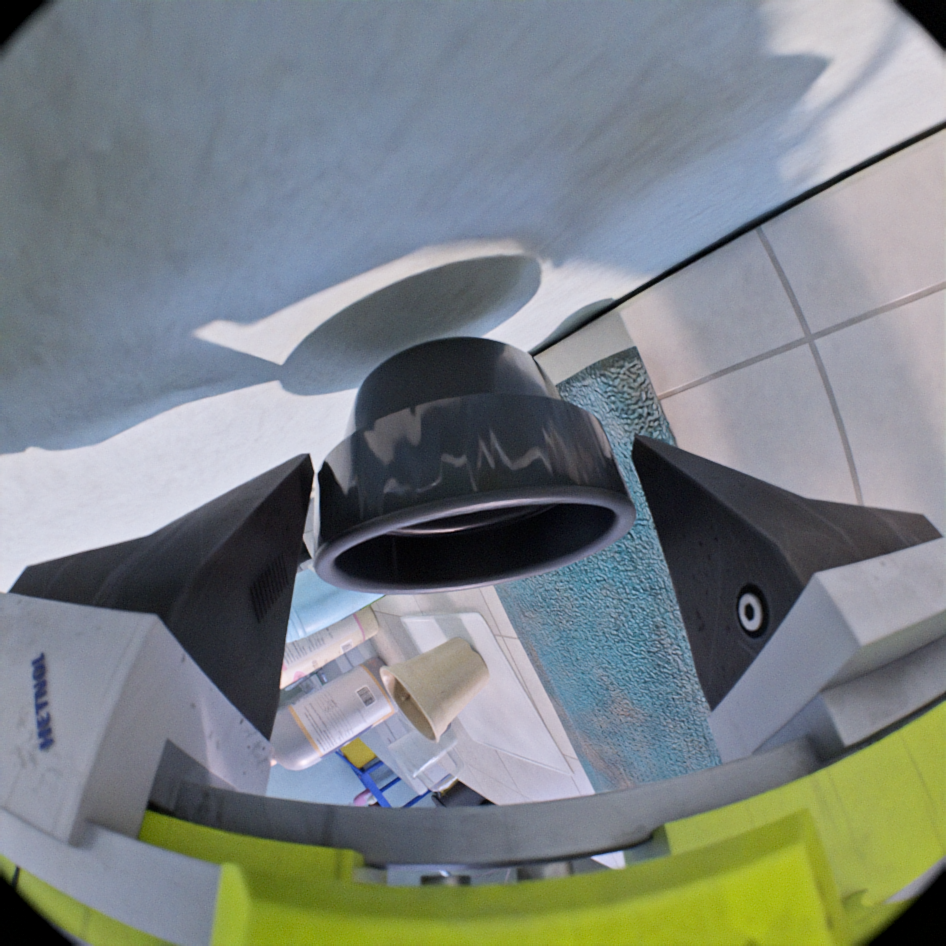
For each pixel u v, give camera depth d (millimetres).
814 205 112
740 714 55
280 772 2902
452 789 3377
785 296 134
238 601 61
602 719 294
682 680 222
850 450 132
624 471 207
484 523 145
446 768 743
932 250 85
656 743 257
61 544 141
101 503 123
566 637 293
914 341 101
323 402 151
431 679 386
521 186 66
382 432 84
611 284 160
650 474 93
